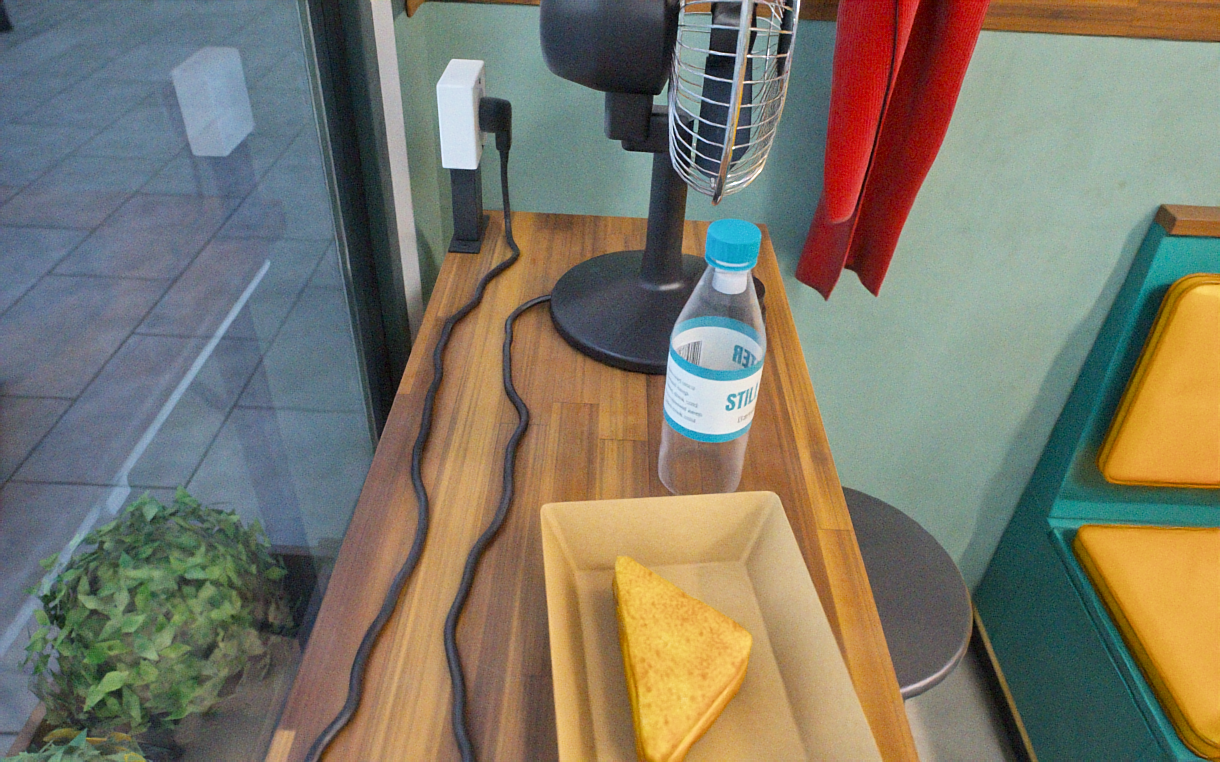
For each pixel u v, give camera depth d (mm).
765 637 530
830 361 1313
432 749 462
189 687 985
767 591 545
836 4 994
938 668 860
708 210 1162
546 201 1158
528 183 1142
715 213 1165
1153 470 1251
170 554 1046
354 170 924
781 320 828
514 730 473
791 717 487
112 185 3138
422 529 580
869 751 430
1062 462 1355
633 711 468
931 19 950
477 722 476
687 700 448
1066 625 1321
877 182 1097
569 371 745
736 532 574
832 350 1300
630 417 698
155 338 2380
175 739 1080
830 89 1060
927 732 1526
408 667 502
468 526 593
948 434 1399
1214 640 1152
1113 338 1234
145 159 3335
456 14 1013
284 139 3561
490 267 884
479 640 519
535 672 503
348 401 2198
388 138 953
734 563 577
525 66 1049
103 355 2306
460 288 847
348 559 565
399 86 917
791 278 1225
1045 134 1090
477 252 904
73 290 2558
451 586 551
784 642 515
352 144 900
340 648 510
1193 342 1140
